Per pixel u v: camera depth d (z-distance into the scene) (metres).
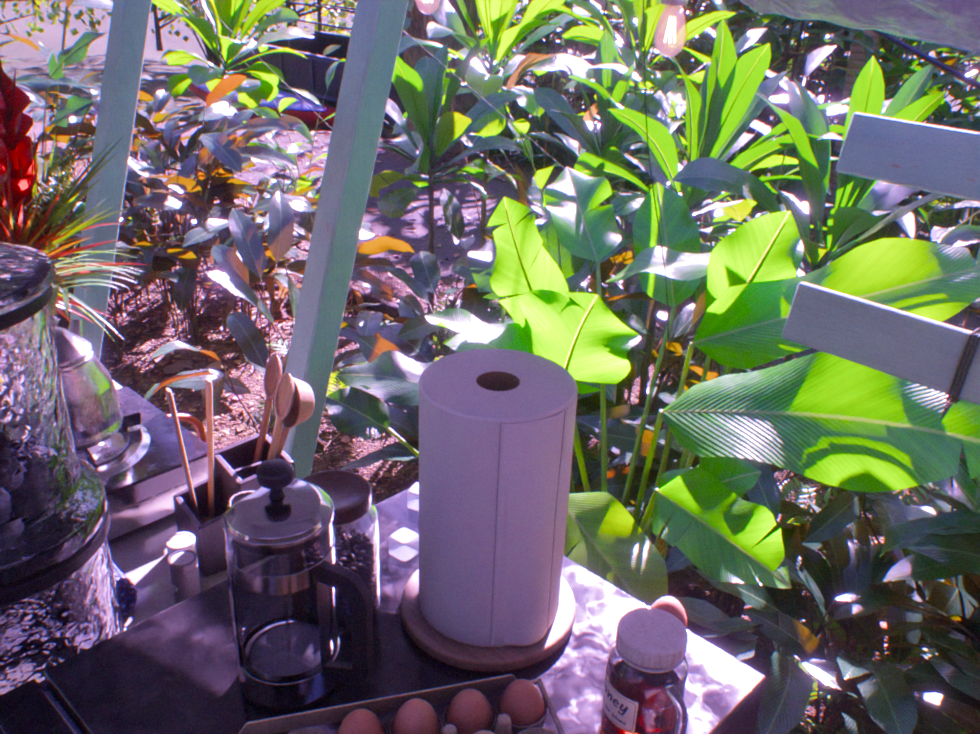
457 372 0.902
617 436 2.800
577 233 2.534
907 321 1.393
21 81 4.232
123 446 1.632
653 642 0.804
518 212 2.267
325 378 2.444
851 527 2.651
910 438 1.607
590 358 2.002
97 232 3.141
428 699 0.841
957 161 1.343
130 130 3.108
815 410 1.697
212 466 1.527
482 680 0.846
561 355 2.040
